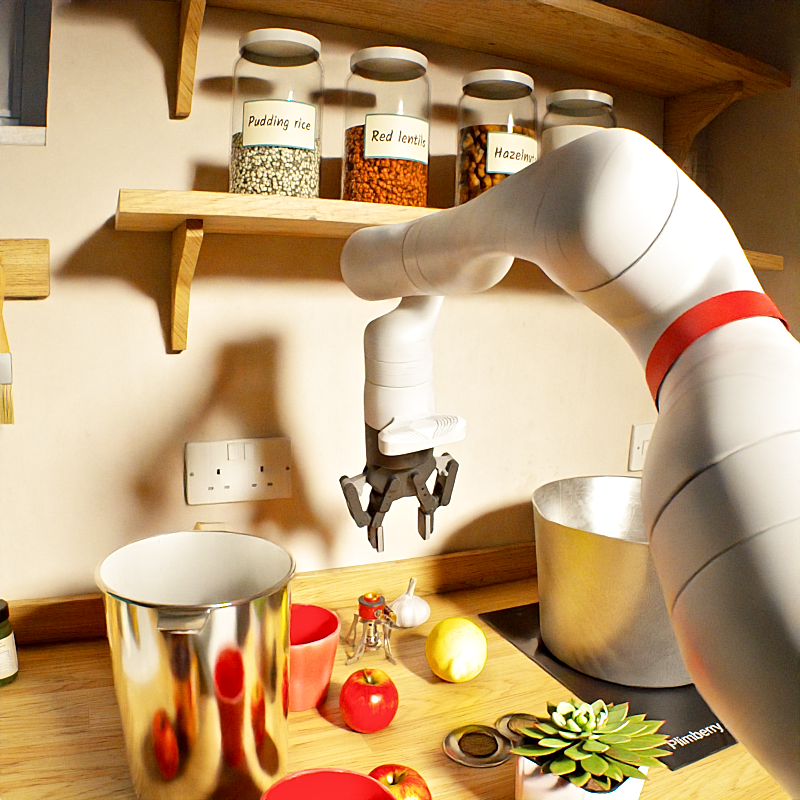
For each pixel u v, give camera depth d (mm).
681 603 201
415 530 1047
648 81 1009
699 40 861
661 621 741
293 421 940
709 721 701
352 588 1000
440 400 1025
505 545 1113
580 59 942
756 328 278
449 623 813
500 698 767
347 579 994
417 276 541
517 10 785
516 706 751
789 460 188
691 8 1092
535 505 851
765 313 287
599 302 355
